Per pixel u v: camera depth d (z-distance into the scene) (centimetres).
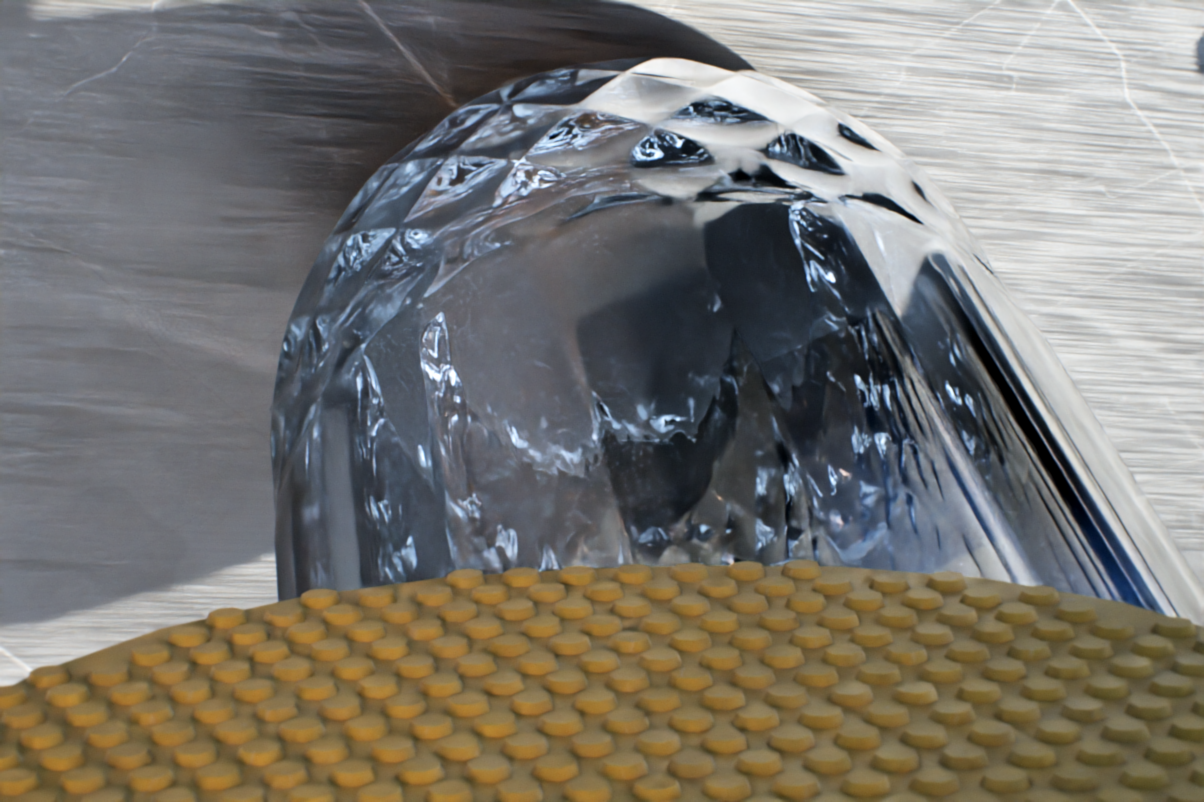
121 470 33.5
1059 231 34.1
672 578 23.3
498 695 20.8
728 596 22.9
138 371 32.4
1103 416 36.7
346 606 22.7
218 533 34.6
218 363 32.6
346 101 30.3
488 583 23.4
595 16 30.2
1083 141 33.1
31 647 35.3
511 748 19.6
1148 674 20.8
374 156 30.9
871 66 31.6
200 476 33.8
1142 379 36.3
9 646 35.2
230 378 32.8
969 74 32.0
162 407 32.9
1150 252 34.7
